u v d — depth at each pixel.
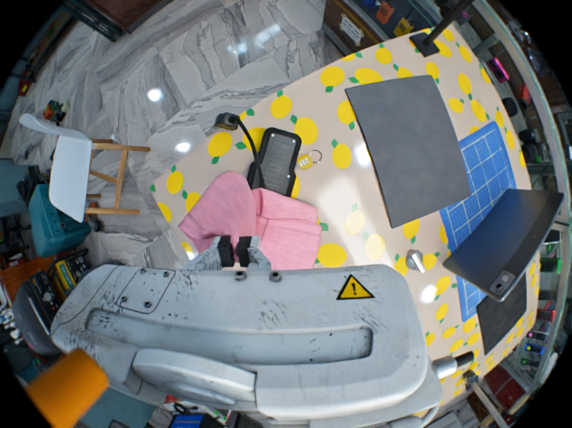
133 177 1.260
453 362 0.063
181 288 0.102
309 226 0.385
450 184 0.357
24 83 1.032
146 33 1.082
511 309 0.389
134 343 0.073
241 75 1.124
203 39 1.088
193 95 1.158
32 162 1.322
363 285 0.098
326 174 0.382
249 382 0.060
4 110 1.071
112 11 0.732
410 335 0.070
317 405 0.053
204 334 0.082
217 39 1.086
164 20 1.060
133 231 1.319
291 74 1.108
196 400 0.068
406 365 0.060
